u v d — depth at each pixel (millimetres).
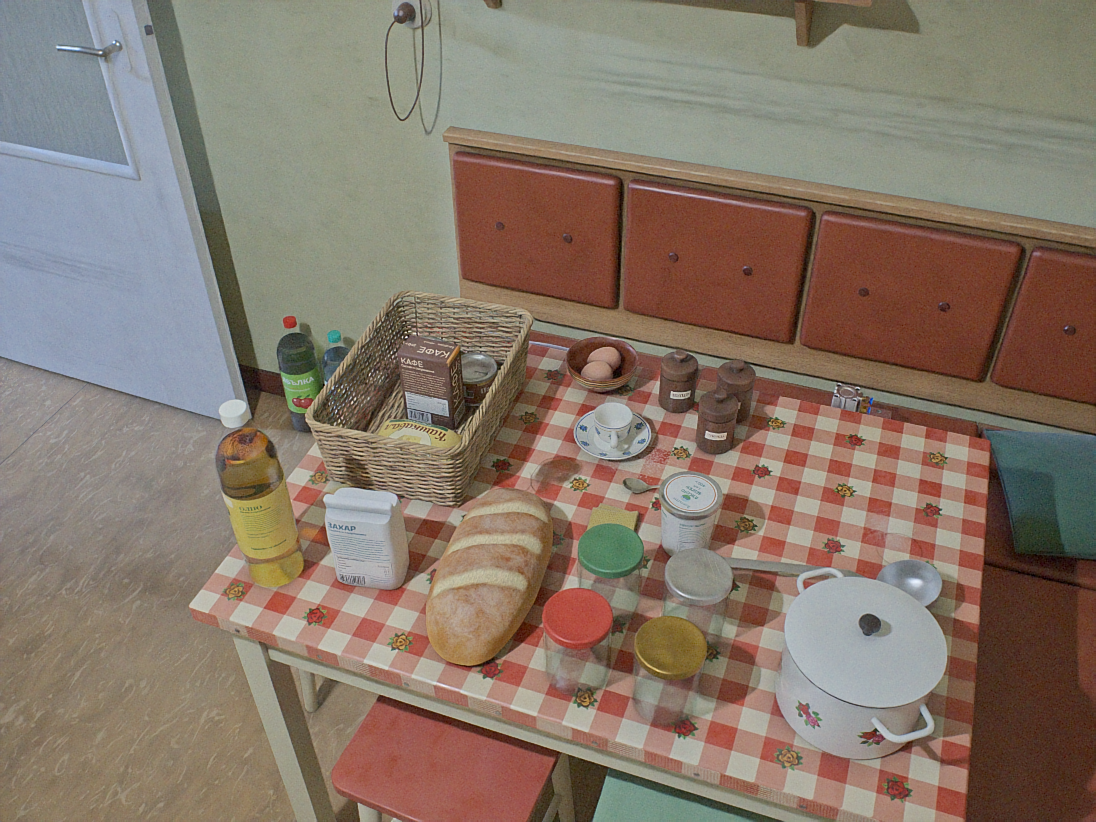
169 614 2304
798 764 1195
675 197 2008
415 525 1490
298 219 2470
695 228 2036
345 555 1367
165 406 2853
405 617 1365
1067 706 1575
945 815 1143
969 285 1908
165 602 2330
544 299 2318
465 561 1324
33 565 2417
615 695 1270
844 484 1542
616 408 1608
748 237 2007
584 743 1253
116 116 2238
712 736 1225
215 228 2584
